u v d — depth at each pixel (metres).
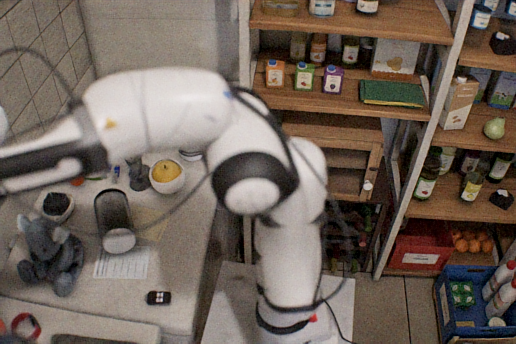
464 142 1.445
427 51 1.548
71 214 1.268
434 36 1.189
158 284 1.112
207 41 1.673
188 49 1.706
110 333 0.957
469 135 1.472
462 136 1.467
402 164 1.912
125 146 0.544
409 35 1.196
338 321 1.144
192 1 1.561
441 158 1.793
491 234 2.155
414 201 1.760
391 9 1.303
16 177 0.486
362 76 1.533
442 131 1.484
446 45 1.260
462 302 1.853
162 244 1.202
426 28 1.221
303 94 1.448
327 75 1.402
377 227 1.872
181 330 1.038
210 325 1.133
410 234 2.155
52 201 1.279
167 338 1.084
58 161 0.496
